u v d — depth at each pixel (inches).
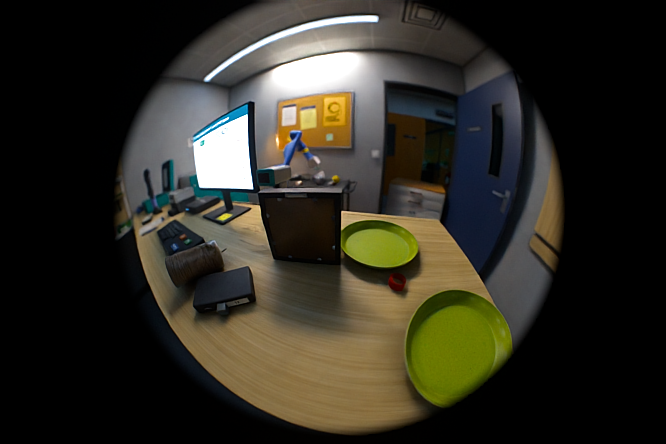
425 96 81.86
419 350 4.64
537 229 12.02
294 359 4.70
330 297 8.90
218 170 17.73
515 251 20.36
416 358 4.24
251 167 15.54
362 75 47.23
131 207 17.42
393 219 20.20
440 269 10.54
